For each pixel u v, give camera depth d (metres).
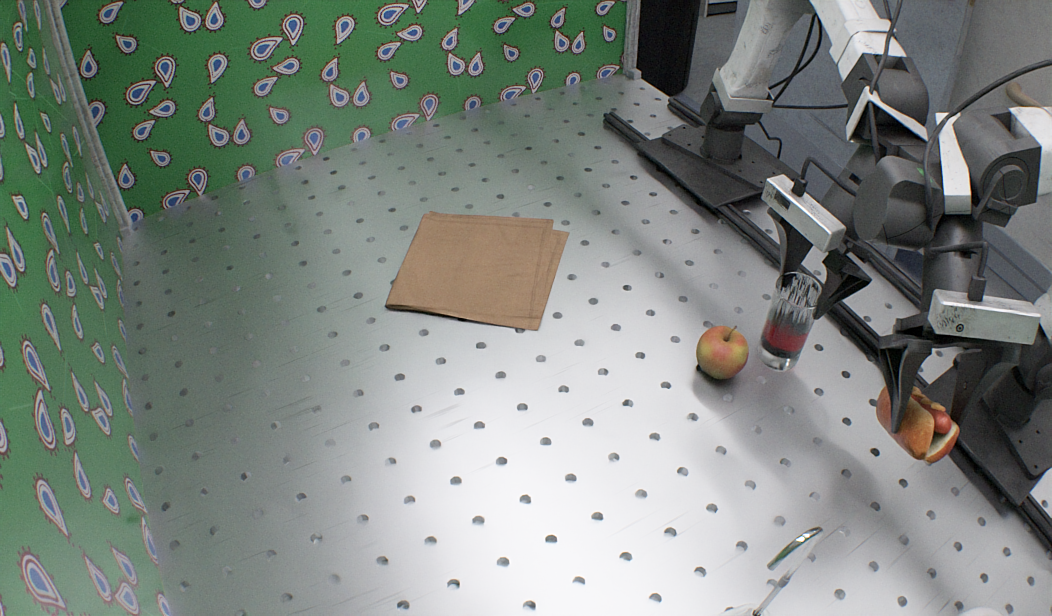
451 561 0.603
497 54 1.162
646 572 0.593
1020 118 0.415
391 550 0.610
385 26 1.022
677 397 0.741
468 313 0.832
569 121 1.176
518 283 0.867
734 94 0.890
